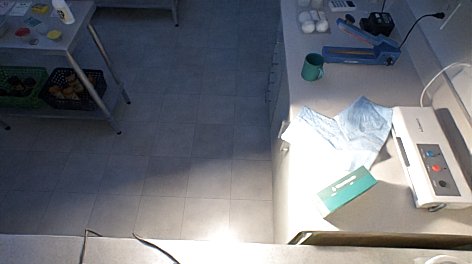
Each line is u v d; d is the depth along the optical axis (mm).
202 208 1773
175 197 1808
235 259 820
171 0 2544
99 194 1803
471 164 930
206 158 1974
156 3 2606
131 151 1988
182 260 815
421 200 845
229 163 1957
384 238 916
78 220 1707
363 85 1170
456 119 1000
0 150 1962
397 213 866
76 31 1385
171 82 2369
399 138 962
